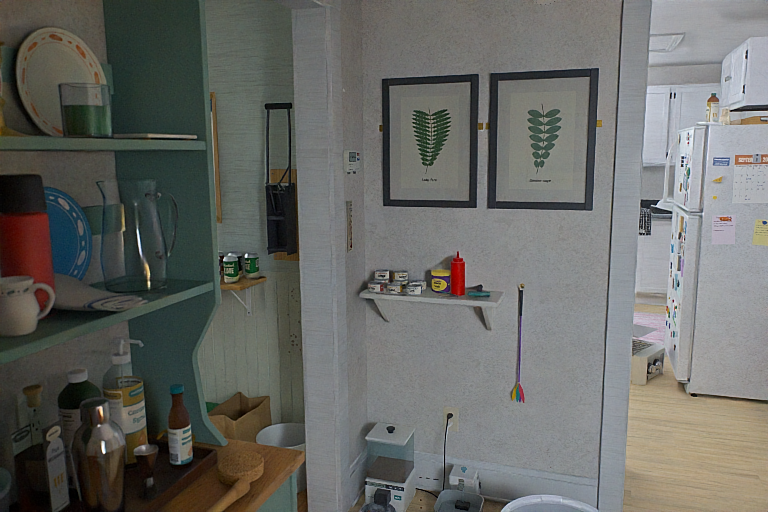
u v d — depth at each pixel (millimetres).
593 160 2422
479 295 2501
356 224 2703
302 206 2463
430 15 2557
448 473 2836
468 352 2733
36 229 999
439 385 2802
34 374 1183
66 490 1092
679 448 3253
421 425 2862
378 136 2711
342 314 2548
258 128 2893
